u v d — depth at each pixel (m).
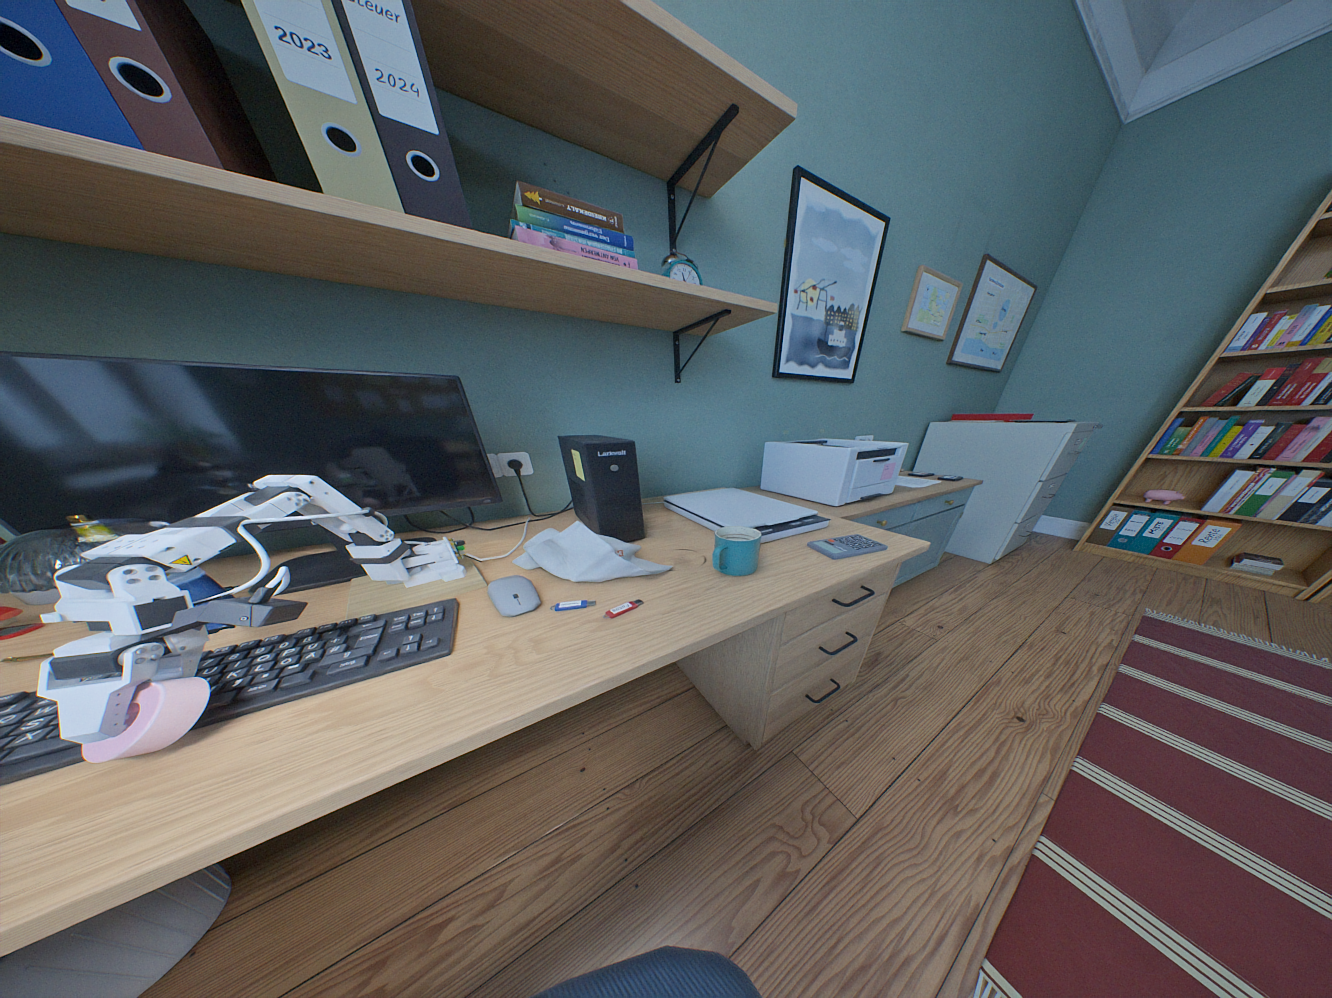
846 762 0.823
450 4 0.452
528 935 0.550
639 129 0.649
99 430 0.410
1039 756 0.835
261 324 0.576
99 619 0.247
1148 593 1.596
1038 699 1.003
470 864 0.638
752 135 0.664
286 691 0.320
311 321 0.604
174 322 0.531
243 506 0.344
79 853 0.208
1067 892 0.592
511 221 0.540
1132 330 1.872
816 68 0.859
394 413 0.553
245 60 0.472
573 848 0.661
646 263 0.847
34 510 0.408
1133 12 1.383
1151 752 0.837
